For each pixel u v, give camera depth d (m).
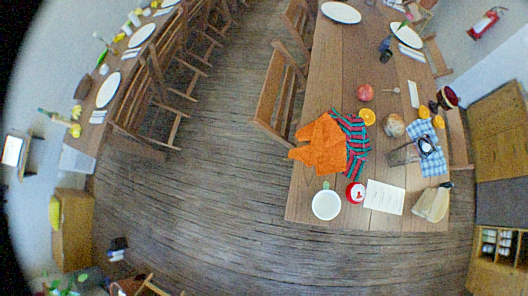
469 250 1.120
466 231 1.178
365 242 1.184
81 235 0.884
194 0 0.801
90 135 0.553
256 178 1.286
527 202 0.549
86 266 0.850
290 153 0.561
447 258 1.117
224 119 1.394
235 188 1.263
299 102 1.446
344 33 0.712
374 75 0.650
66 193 0.807
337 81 0.631
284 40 1.639
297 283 1.101
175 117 1.394
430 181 0.545
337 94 0.615
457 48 1.129
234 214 1.217
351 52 0.677
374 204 0.521
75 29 0.581
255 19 1.743
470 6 0.746
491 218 0.953
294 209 0.515
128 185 1.221
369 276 1.112
